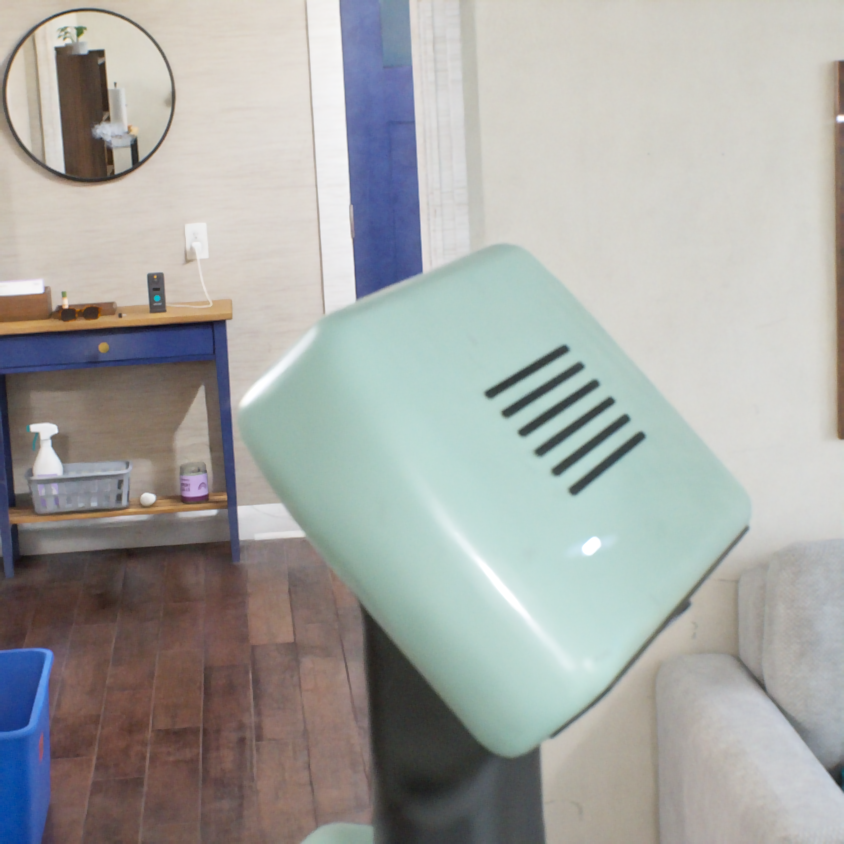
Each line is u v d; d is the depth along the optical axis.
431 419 0.622
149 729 5.201
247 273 6.750
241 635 5.905
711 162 3.532
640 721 3.731
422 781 0.720
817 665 3.380
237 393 6.829
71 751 5.082
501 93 3.491
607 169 3.526
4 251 6.697
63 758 5.039
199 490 6.677
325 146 6.662
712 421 3.624
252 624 6.000
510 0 3.460
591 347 0.752
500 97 3.492
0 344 6.473
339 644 5.772
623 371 0.758
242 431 0.647
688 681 3.515
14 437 6.823
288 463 0.630
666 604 0.658
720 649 3.711
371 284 6.777
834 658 3.379
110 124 6.619
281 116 6.653
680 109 3.511
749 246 3.564
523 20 3.468
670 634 3.700
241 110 6.643
